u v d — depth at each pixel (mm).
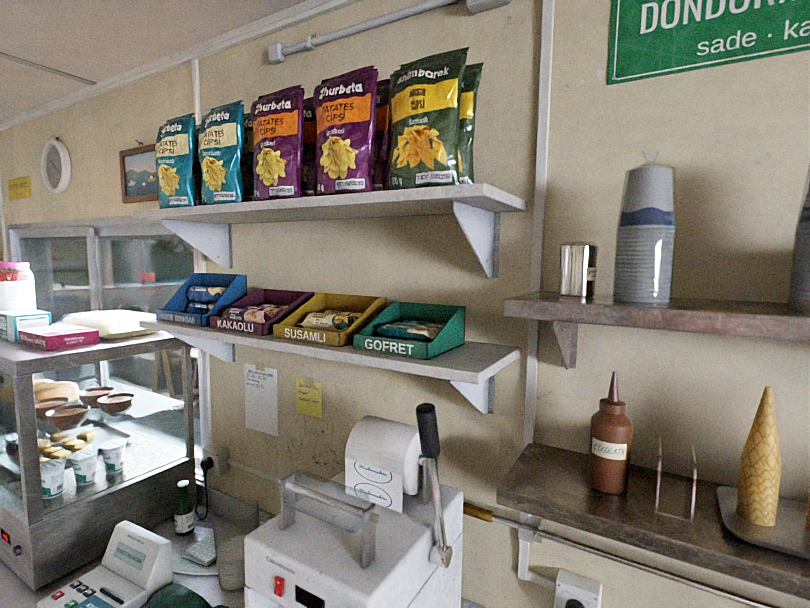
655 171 637
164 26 1220
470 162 789
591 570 867
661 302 648
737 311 550
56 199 1918
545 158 834
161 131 1156
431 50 948
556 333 716
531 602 938
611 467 700
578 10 794
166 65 1408
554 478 754
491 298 926
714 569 572
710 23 696
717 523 630
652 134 752
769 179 677
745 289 704
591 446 726
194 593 1089
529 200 868
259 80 1222
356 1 1030
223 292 1187
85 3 1113
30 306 1436
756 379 707
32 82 1632
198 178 1170
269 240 1256
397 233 1032
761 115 676
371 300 1033
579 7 793
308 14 1093
